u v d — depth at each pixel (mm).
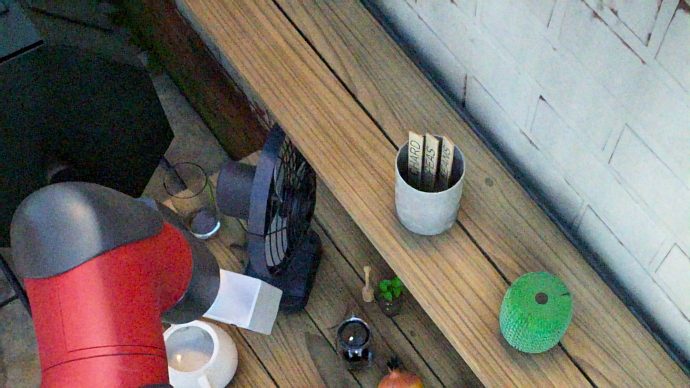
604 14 689
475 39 885
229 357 1211
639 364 849
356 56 965
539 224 902
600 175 830
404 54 974
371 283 1344
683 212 748
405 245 876
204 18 965
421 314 1331
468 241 884
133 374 529
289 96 934
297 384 1268
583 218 905
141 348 537
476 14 857
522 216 904
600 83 747
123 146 1627
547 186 934
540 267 881
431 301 854
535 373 835
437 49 967
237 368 1267
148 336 545
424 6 938
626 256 874
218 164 2420
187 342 1265
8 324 2176
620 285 920
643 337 861
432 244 879
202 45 1964
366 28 983
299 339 1295
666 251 811
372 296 1318
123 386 524
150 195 2360
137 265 551
